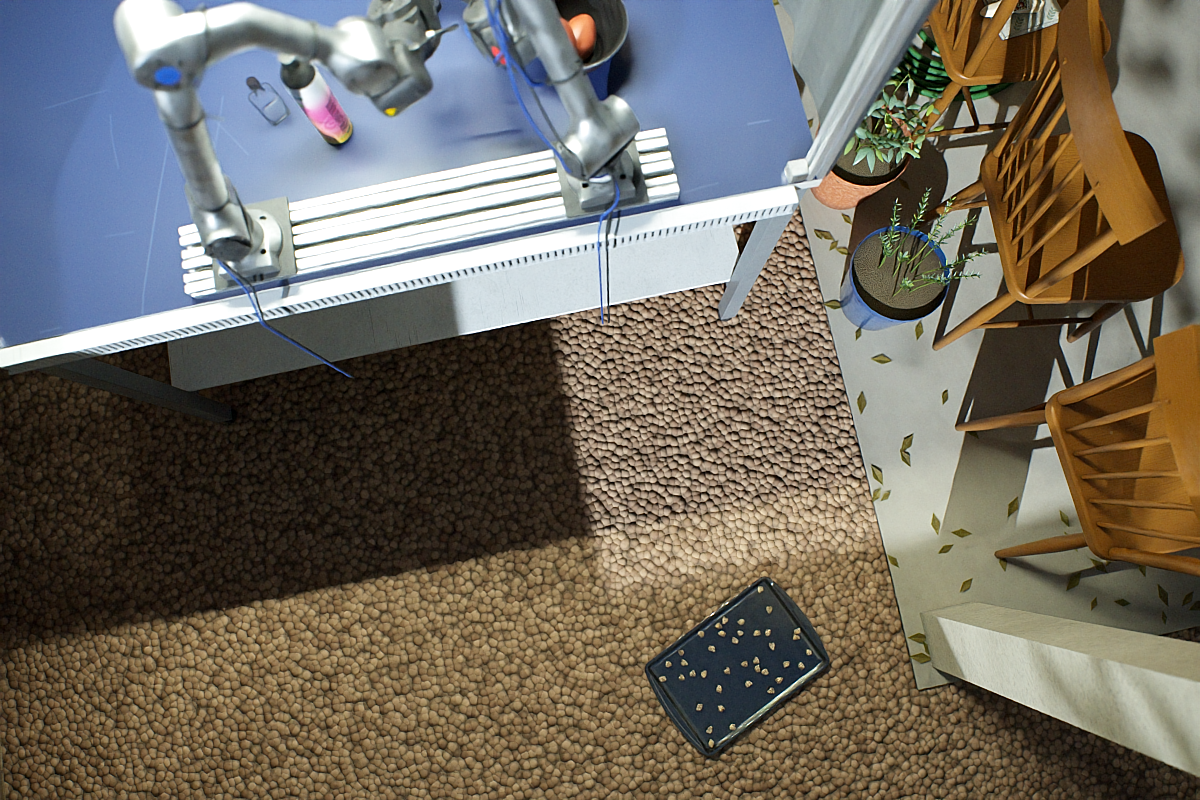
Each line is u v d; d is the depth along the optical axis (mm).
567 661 1925
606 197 1157
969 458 1988
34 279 1207
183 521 1997
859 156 1801
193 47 732
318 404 2046
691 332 2067
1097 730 1225
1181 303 2053
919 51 2191
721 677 1905
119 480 2017
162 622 1952
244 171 1234
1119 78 2171
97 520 2000
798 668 1906
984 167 1655
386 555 1976
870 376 2028
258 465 2020
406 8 1020
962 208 1942
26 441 2039
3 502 2011
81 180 1236
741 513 1983
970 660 1671
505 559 1971
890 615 1934
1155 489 1523
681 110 1242
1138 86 2167
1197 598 1917
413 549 1978
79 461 2028
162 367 2069
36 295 1203
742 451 2011
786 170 1212
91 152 1244
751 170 1222
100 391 2060
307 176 1231
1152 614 1912
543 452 2017
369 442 2027
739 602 1936
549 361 2058
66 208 1228
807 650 1905
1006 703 1893
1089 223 1622
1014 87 2169
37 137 1251
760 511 1983
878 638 1925
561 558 1969
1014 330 2045
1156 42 2191
